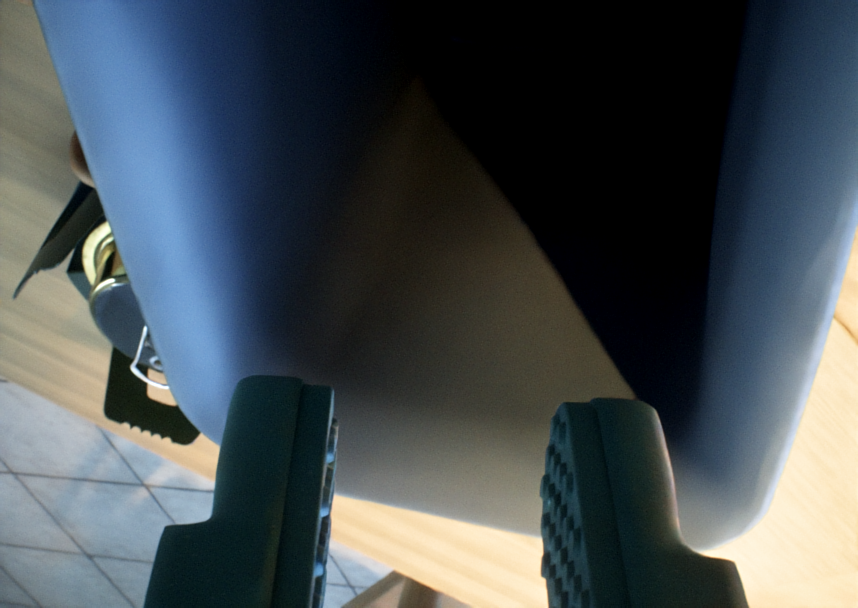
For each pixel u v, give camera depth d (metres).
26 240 0.521
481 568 0.635
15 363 0.602
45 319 0.564
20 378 0.612
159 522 2.485
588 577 0.119
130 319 0.444
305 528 0.121
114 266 0.433
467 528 0.607
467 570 0.640
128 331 0.451
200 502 2.369
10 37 0.430
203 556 0.116
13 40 0.431
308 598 0.113
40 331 0.573
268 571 0.114
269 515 0.121
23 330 0.577
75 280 0.474
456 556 0.632
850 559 0.538
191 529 0.119
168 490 2.367
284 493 0.124
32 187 0.492
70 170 0.478
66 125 0.458
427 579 0.660
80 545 2.681
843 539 0.527
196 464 0.630
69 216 0.464
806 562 0.549
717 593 0.117
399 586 1.088
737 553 0.557
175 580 0.113
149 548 2.594
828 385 0.453
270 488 0.125
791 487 0.509
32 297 0.553
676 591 0.116
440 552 0.633
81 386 0.602
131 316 0.443
